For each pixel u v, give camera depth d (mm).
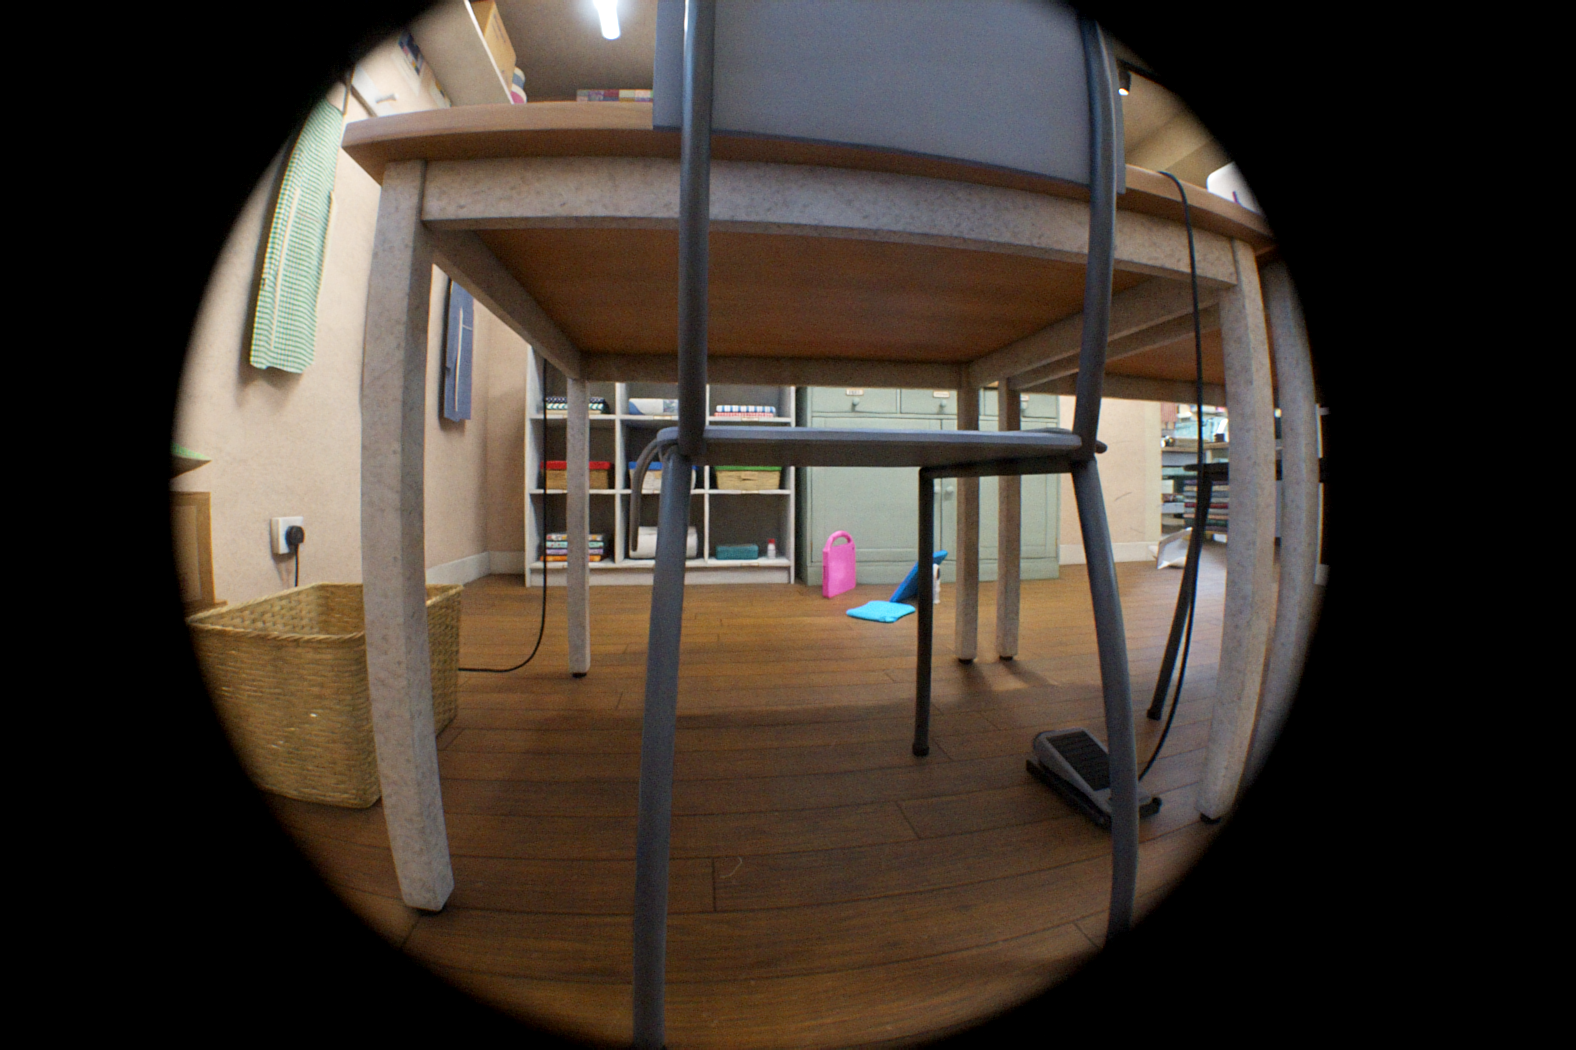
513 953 381
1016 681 1046
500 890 461
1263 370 486
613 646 1309
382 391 400
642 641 1356
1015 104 343
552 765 720
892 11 320
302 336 1094
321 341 1238
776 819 606
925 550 707
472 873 480
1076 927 393
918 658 738
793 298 776
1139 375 1209
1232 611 511
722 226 445
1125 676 373
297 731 540
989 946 391
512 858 512
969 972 363
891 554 2183
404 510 406
